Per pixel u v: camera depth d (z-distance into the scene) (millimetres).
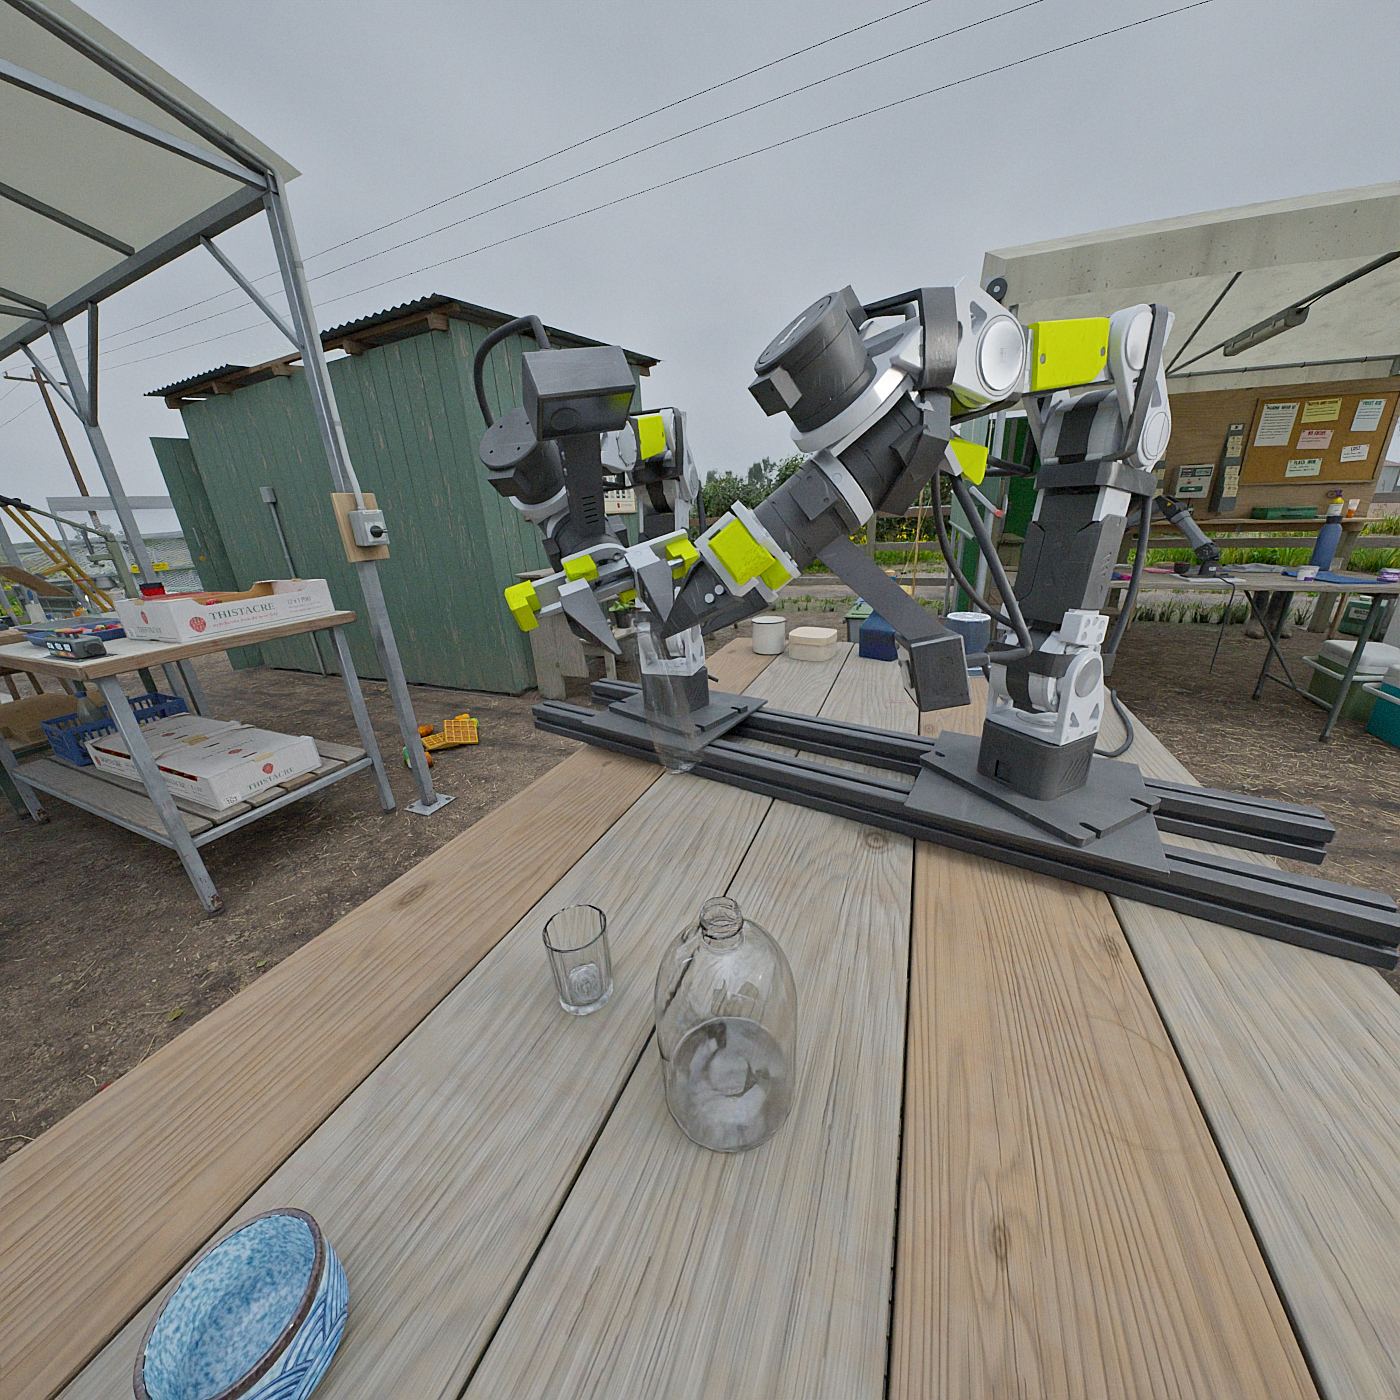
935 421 283
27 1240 236
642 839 538
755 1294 215
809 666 1101
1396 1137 250
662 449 576
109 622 1734
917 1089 292
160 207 1567
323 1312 192
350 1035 340
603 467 475
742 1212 243
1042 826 444
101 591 2644
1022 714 502
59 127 1277
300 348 1567
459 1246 234
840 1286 216
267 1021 351
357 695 1927
